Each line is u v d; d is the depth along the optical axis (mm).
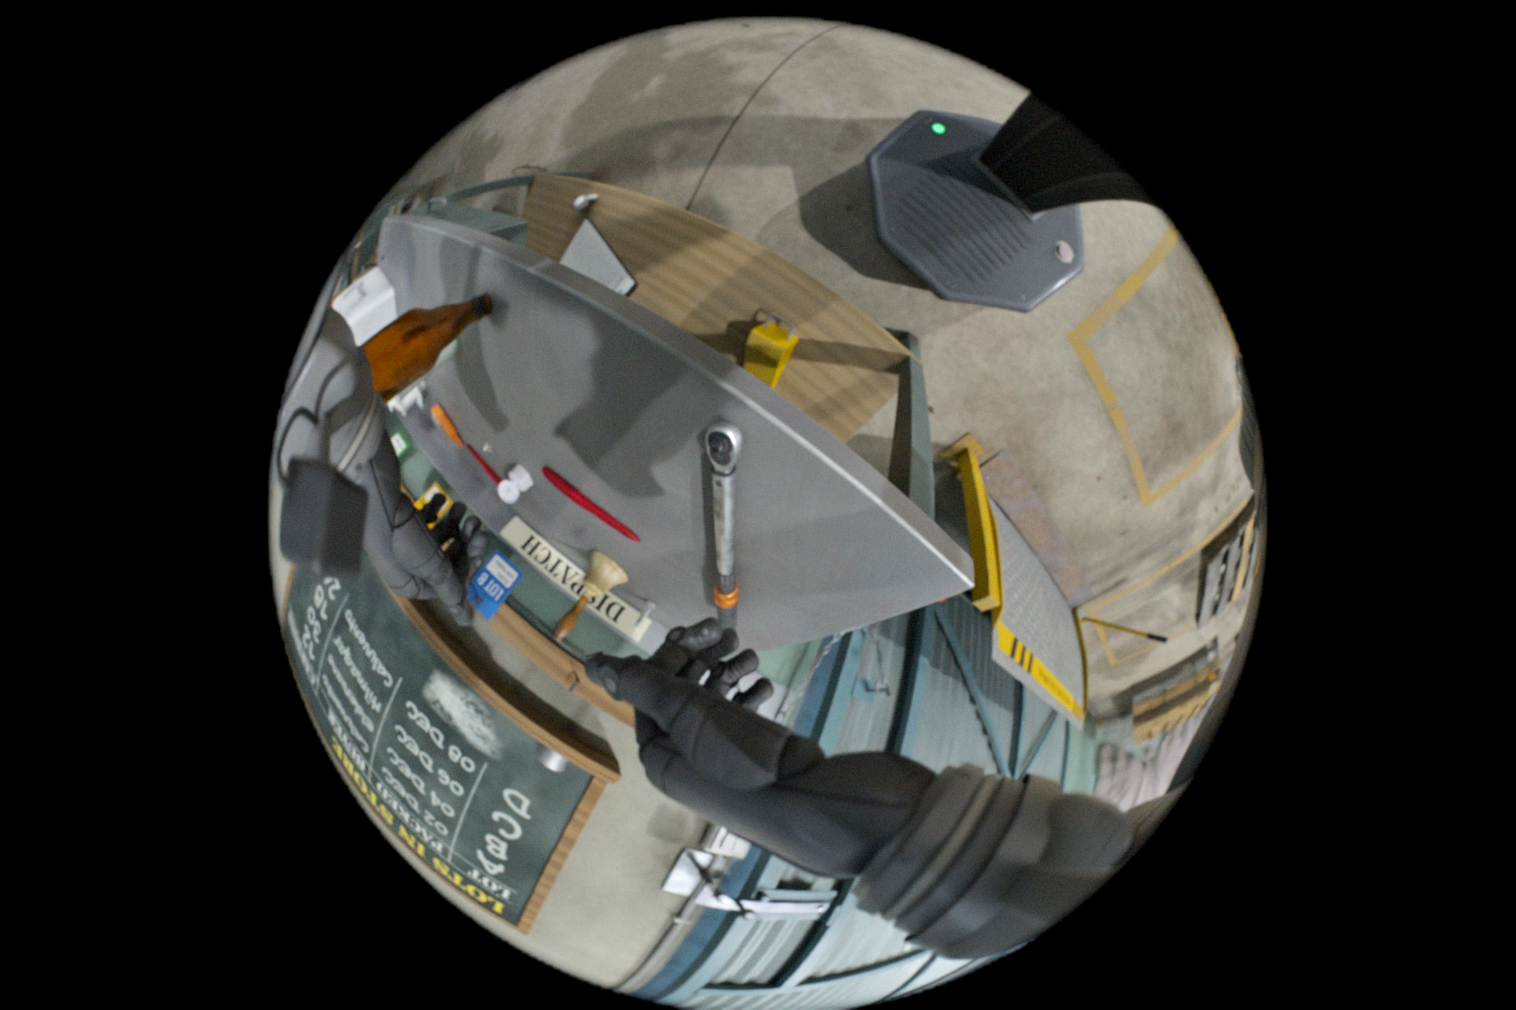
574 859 291
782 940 273
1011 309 455
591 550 491
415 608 320
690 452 230
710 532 297
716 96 335
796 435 187
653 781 85
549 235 596
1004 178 228
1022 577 816
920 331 771
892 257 647
